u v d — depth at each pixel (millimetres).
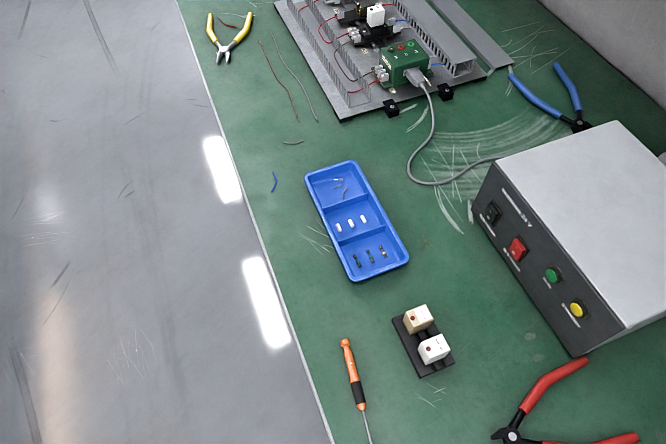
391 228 614
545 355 537
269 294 1500
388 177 691
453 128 747
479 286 588
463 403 508
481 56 845
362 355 540
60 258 1590
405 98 772
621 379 520
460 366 531
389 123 756
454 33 820
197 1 970
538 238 513
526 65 833
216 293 1505
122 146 1884
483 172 694
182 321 1452
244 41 888
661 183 528
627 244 483
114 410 1305
